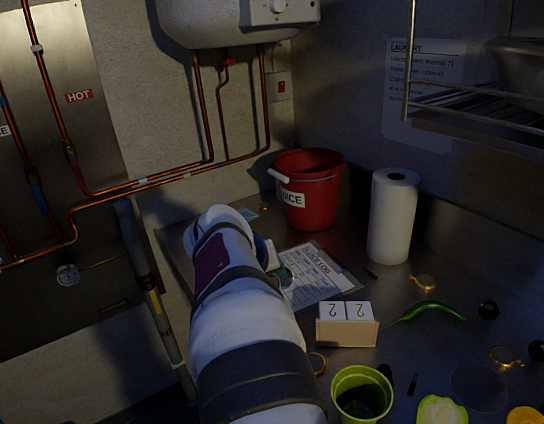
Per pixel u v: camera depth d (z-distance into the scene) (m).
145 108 0.934
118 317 1.155
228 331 0.129
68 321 1.049
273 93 1.091
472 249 0.759
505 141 0.371
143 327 1.232
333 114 1.040
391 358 0.607
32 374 1.047
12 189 0.817
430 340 0.631
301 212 0.963
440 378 0.557
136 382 1.321
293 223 1.009
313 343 0.655
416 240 0.904
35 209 0.869
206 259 0.235
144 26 0.845
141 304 1.187
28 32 0.704
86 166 0.903
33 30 0.670
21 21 0.686
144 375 1.329
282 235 0.998
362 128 0.956
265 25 0.606
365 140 0.962
